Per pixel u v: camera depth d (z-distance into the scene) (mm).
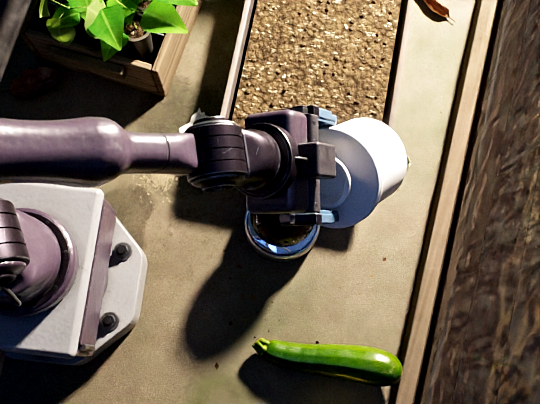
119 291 977
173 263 1034
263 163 606
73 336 836
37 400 992
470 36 1105
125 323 966
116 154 504
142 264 989
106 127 504
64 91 1105
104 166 500
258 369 999
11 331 837
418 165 1065
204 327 1014
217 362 1002
